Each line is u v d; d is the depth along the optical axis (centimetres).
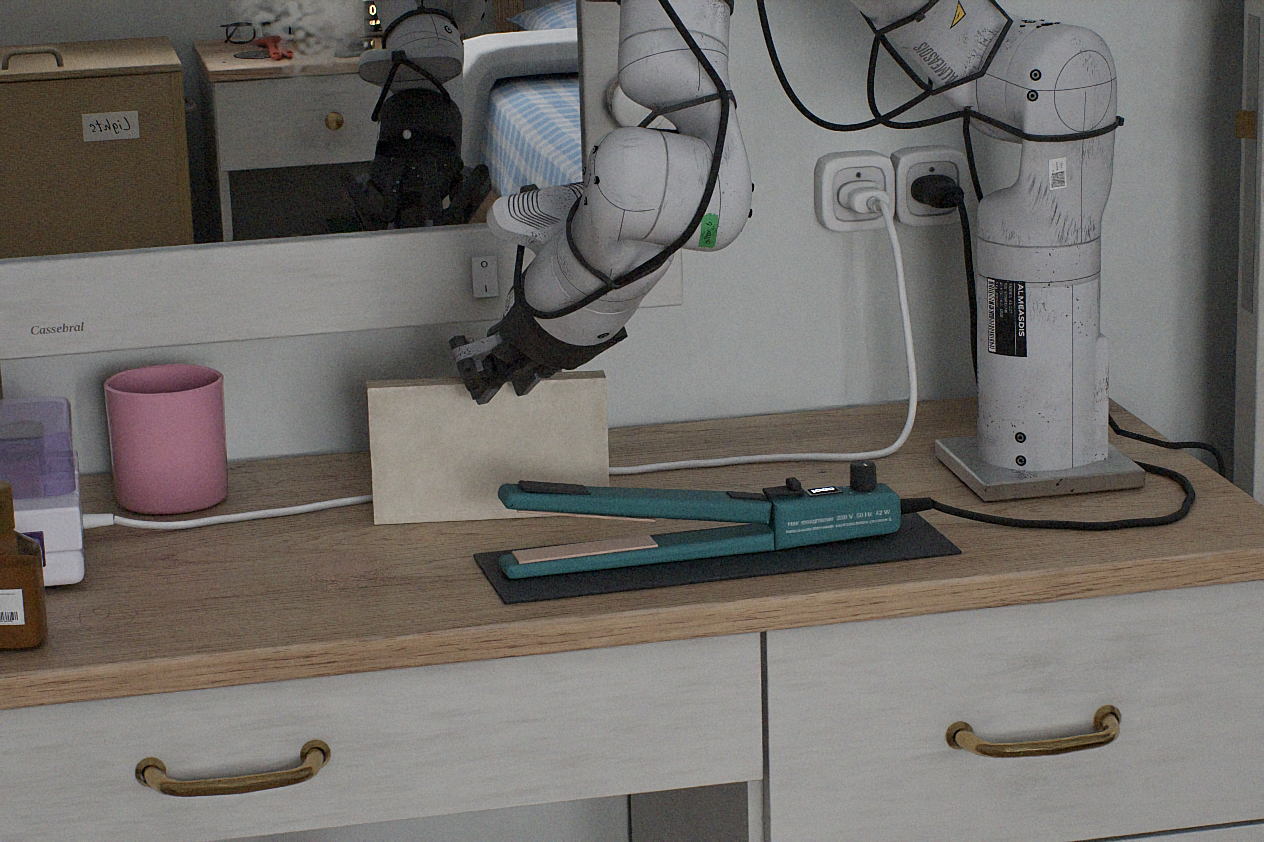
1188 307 262.6
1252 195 242.5
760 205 252.0
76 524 214.4
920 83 225.1
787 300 254.7
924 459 240.7
